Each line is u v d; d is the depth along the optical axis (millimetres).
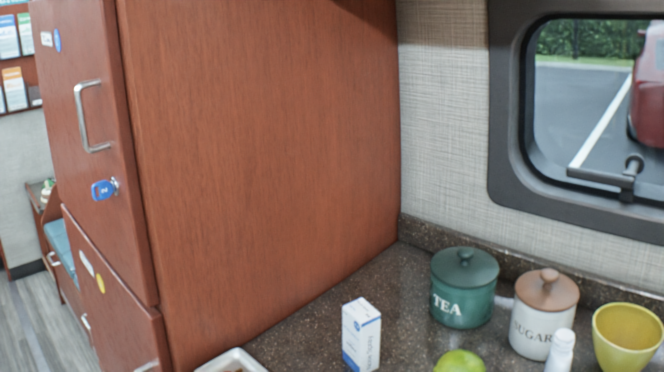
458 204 790
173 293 593
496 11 679
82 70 661
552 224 637
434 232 819
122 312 730
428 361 565
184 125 594
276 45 679
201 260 618
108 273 753
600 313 485
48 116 944
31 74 2401
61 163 912
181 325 602
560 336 401
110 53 561
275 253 699
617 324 478
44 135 2466
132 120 575
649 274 501
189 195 602
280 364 613
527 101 696
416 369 556
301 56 710
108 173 635
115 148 588
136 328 677
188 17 591
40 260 2454
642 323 451
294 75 703
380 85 833
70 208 921
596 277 563
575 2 570
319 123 741
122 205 607
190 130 600
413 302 700
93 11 578
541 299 514
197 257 614
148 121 564
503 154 697
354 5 780
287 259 715
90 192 745
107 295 797
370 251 849
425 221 846
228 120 634
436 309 643
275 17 676
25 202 2406
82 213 831
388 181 867
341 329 669
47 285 2319
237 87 641
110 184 610
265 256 687
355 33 784
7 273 2340
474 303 600
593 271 578
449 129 791
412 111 857
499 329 589
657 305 475
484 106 727
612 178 553
